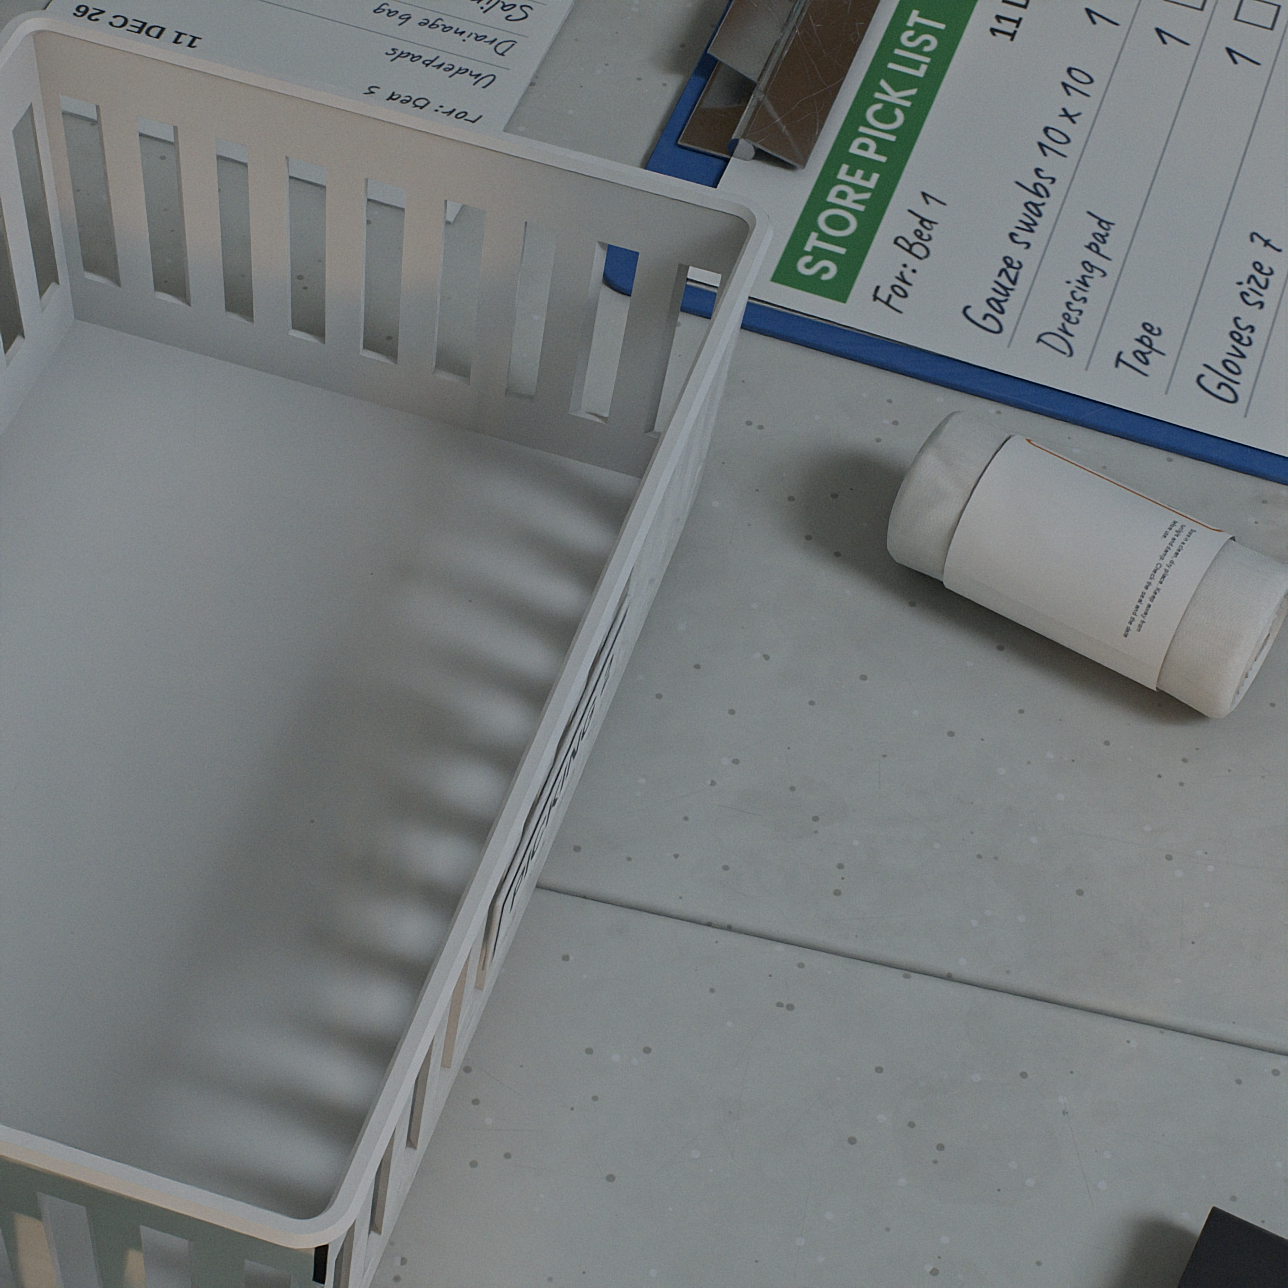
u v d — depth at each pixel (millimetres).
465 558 809
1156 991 743
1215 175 925
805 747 782
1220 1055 732
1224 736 794
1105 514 780
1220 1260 676
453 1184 696
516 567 808
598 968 735
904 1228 697
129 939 726
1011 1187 706
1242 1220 685
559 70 940
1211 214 914
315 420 836
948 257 894
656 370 803
